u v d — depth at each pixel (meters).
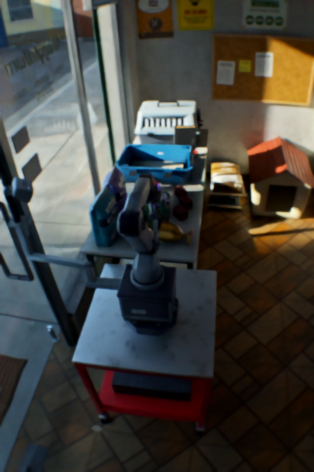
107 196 1.658
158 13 2.565
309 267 2.454
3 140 1.200
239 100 2.915
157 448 1.568
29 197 1.097
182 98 3.027
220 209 3.080
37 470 1.484
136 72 2.901
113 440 1.612
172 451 1.551
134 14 2.601
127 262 2.196
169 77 2.919
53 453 1.559
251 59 2.664
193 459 1.510
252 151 3.131
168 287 1.231
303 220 2.885
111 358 1.252
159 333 1.313
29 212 1.441
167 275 1.276
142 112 2.407
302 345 1.959
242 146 3.223
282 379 1.803
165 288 1.228
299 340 1.989
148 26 2.650
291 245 2.654
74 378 1.905
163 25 2.625
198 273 1.563
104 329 1.357
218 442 1.567
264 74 2.723
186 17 2.548
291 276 2.403
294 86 2.732
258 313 2.180
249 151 3.165
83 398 1.805
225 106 2.999
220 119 3.090
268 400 1.716
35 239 1.509
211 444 1.562
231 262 2.561
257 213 2.954
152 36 2.702
